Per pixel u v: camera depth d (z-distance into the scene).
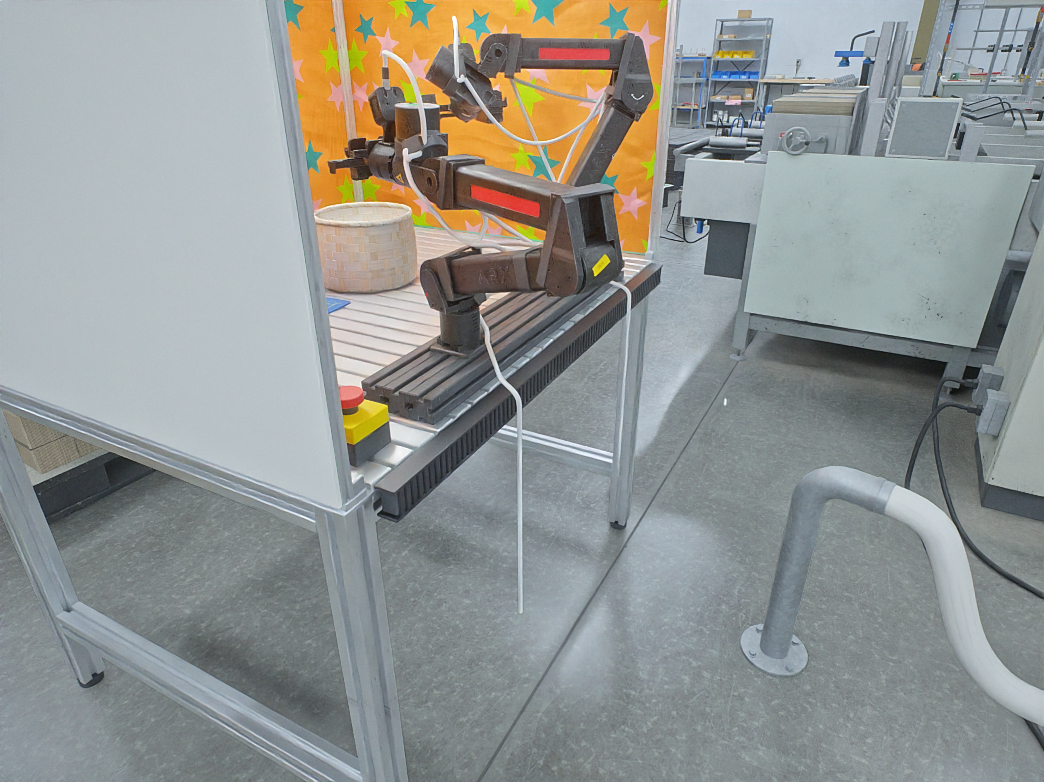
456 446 0.868
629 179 1.580
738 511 2.026
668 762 1.308
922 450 2.333
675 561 1.827
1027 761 1.306
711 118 12.981
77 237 0.749
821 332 2.800
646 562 1.824
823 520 1.985
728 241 2.887
